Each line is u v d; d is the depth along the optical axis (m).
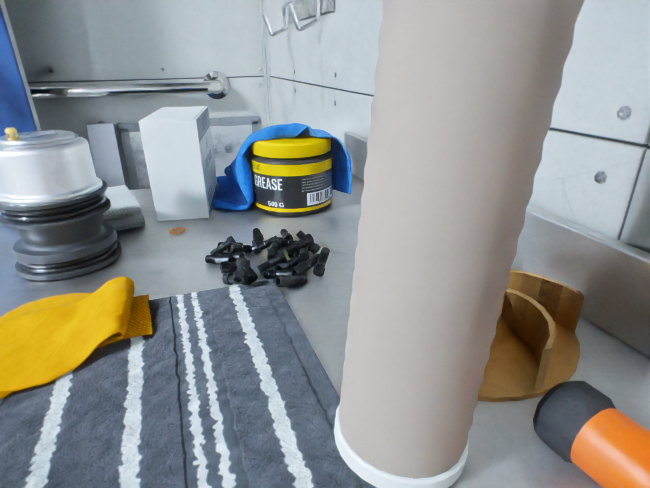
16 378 0.255
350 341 0.187
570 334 0.294
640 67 0.272
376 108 0.150
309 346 0.284
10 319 0.308
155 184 0.496
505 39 0.120
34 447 0.215
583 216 0.326
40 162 0.350
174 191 0.503
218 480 0.196
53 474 0.201
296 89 1.012
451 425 0.177
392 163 0.146
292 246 0.396
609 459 0.179
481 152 0.132
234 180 0.649
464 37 0.122
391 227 0.151
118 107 1.182
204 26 1.173
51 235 0.376
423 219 0.144
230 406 0.237
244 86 1.263
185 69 1.198
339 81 0.749
